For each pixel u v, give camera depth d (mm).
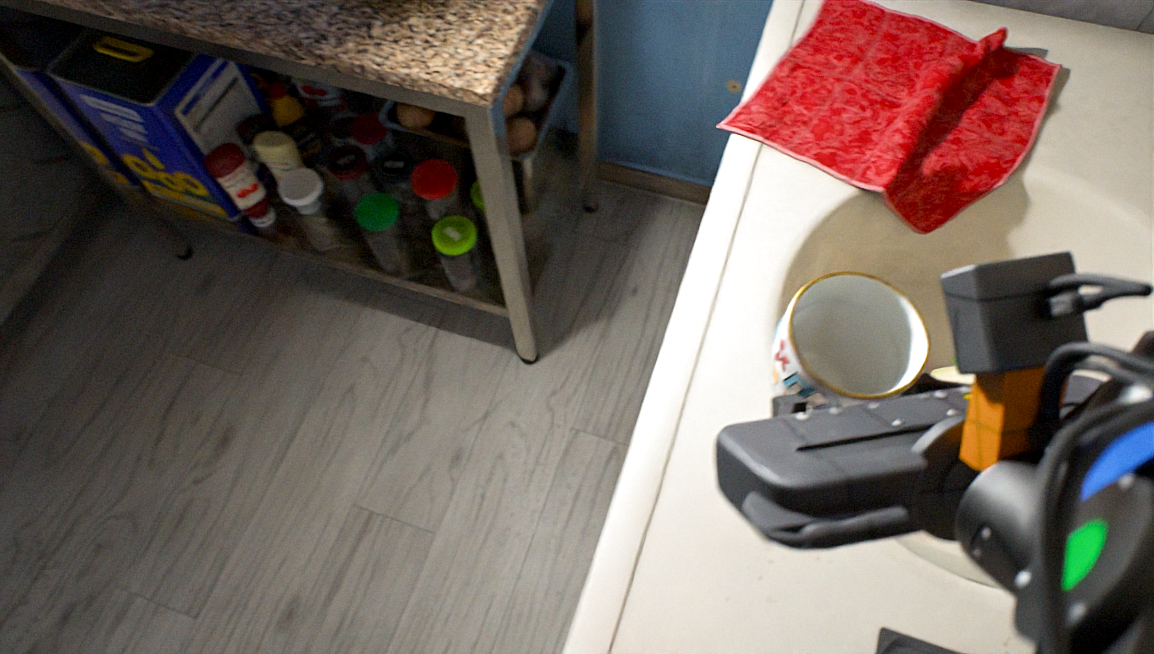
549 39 1560
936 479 324
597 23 1343
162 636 1430
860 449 336
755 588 574
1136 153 750
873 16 850
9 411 1661
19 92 1459
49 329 1755
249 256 1829
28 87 1315
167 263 1828
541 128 1402
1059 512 173
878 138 767
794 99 797
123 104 1310
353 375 1670
